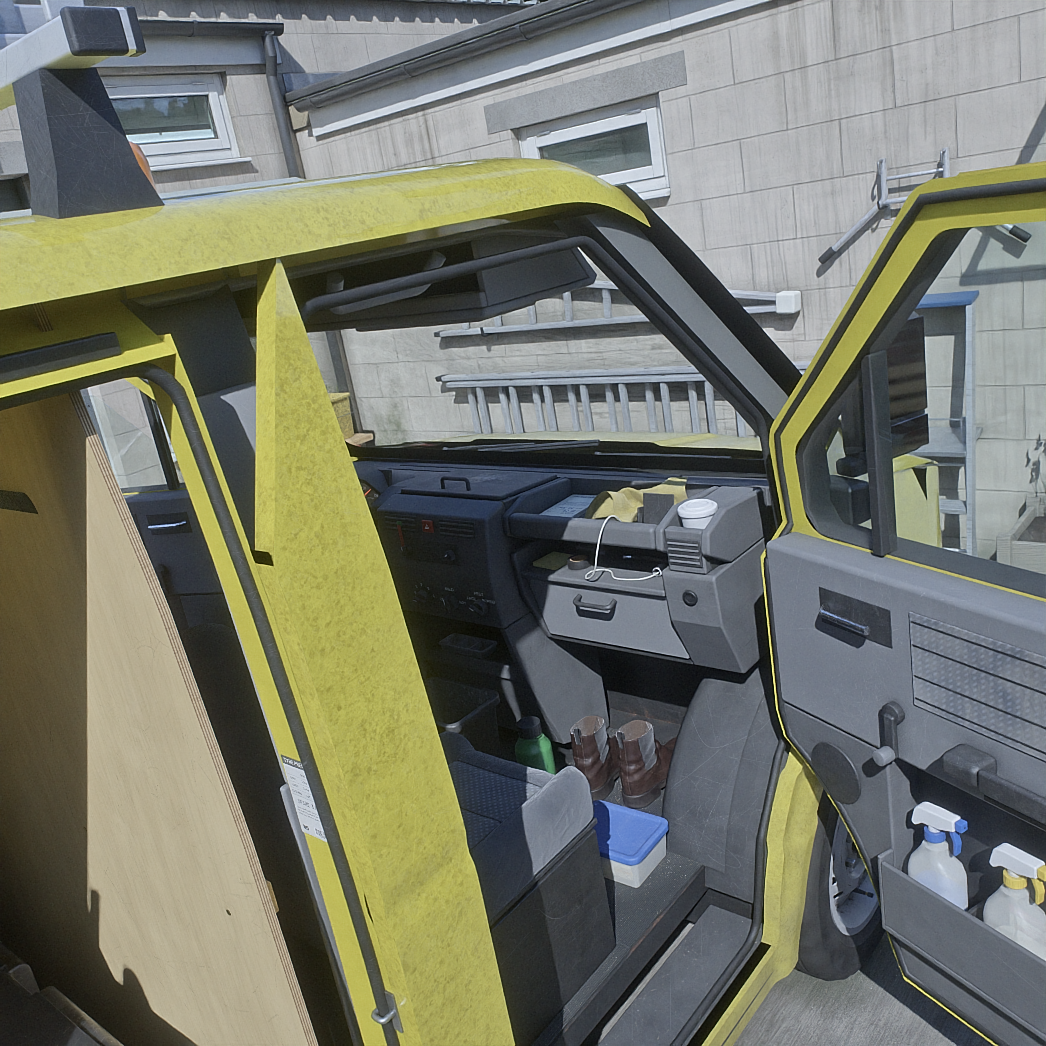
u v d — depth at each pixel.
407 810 1.164
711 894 2.202
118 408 5.332
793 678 1.900
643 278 1.628
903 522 2.351
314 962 1.506
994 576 1.531
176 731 1.100
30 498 1.136
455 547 2.379
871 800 1.806
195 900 1.243
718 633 2.073
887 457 1.636
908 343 1.794
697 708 2.244
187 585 3.227
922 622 1.557
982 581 1.522
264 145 5.905
